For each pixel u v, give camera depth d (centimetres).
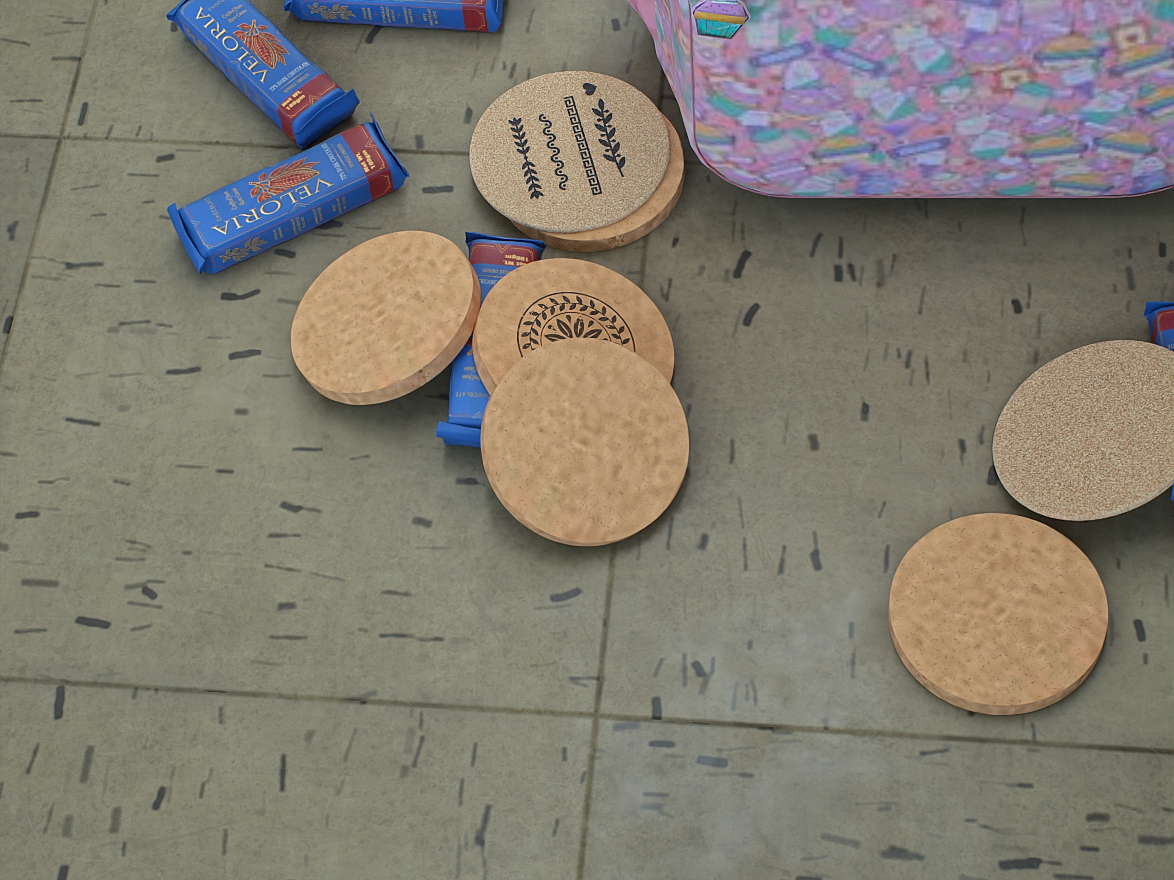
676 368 117.9
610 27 129.2
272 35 127.1
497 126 124.4
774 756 107.2
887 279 119.9
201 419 117.9
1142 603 110.0
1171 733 106.7
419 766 107.9
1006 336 117.8
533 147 123.6
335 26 130.3
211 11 128.3
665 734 108.0
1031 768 106.2
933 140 115.5
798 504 113.6
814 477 114.3
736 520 113.4
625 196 121.7
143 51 130.2
